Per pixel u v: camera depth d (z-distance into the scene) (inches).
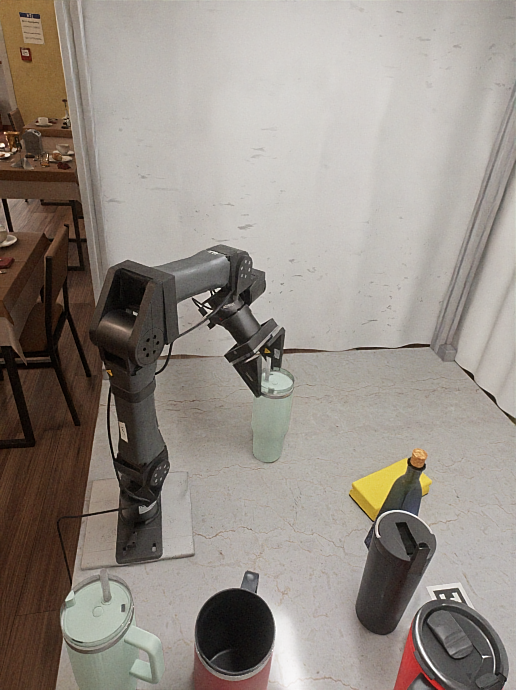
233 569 31.08
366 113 41.46
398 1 37.39
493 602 30.54
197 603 29.06
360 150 43.08
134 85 37.34
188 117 39.15
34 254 82.81
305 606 29.38
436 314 55.36
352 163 43.66
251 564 31.47
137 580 30.02
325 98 40.56
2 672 54.19
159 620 28.08
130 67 36.64
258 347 33.30
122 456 30.49
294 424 43.48
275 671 26.25
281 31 37.09
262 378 36.63
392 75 40.15
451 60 40.49
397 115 42.17
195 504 35.20
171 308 25.70
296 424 43.50
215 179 41.91
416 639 20.20
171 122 39.24
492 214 47.02
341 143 42.65
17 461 80.12
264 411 36.00
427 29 39.08
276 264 47.92
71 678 25.33
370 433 43.20
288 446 41.02
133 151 39.80
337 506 35.98
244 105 39.25
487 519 36.01
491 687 18.88
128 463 30.87
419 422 45.01
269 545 32.75
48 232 171.12
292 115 40.63
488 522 35.78
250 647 25.94
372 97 40.82
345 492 37.18
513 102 42.41
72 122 35.91
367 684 26.06
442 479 39.09
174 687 25.29
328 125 41.75
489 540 34.45
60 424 88.29
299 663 26.67
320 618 28.83
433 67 40.64
